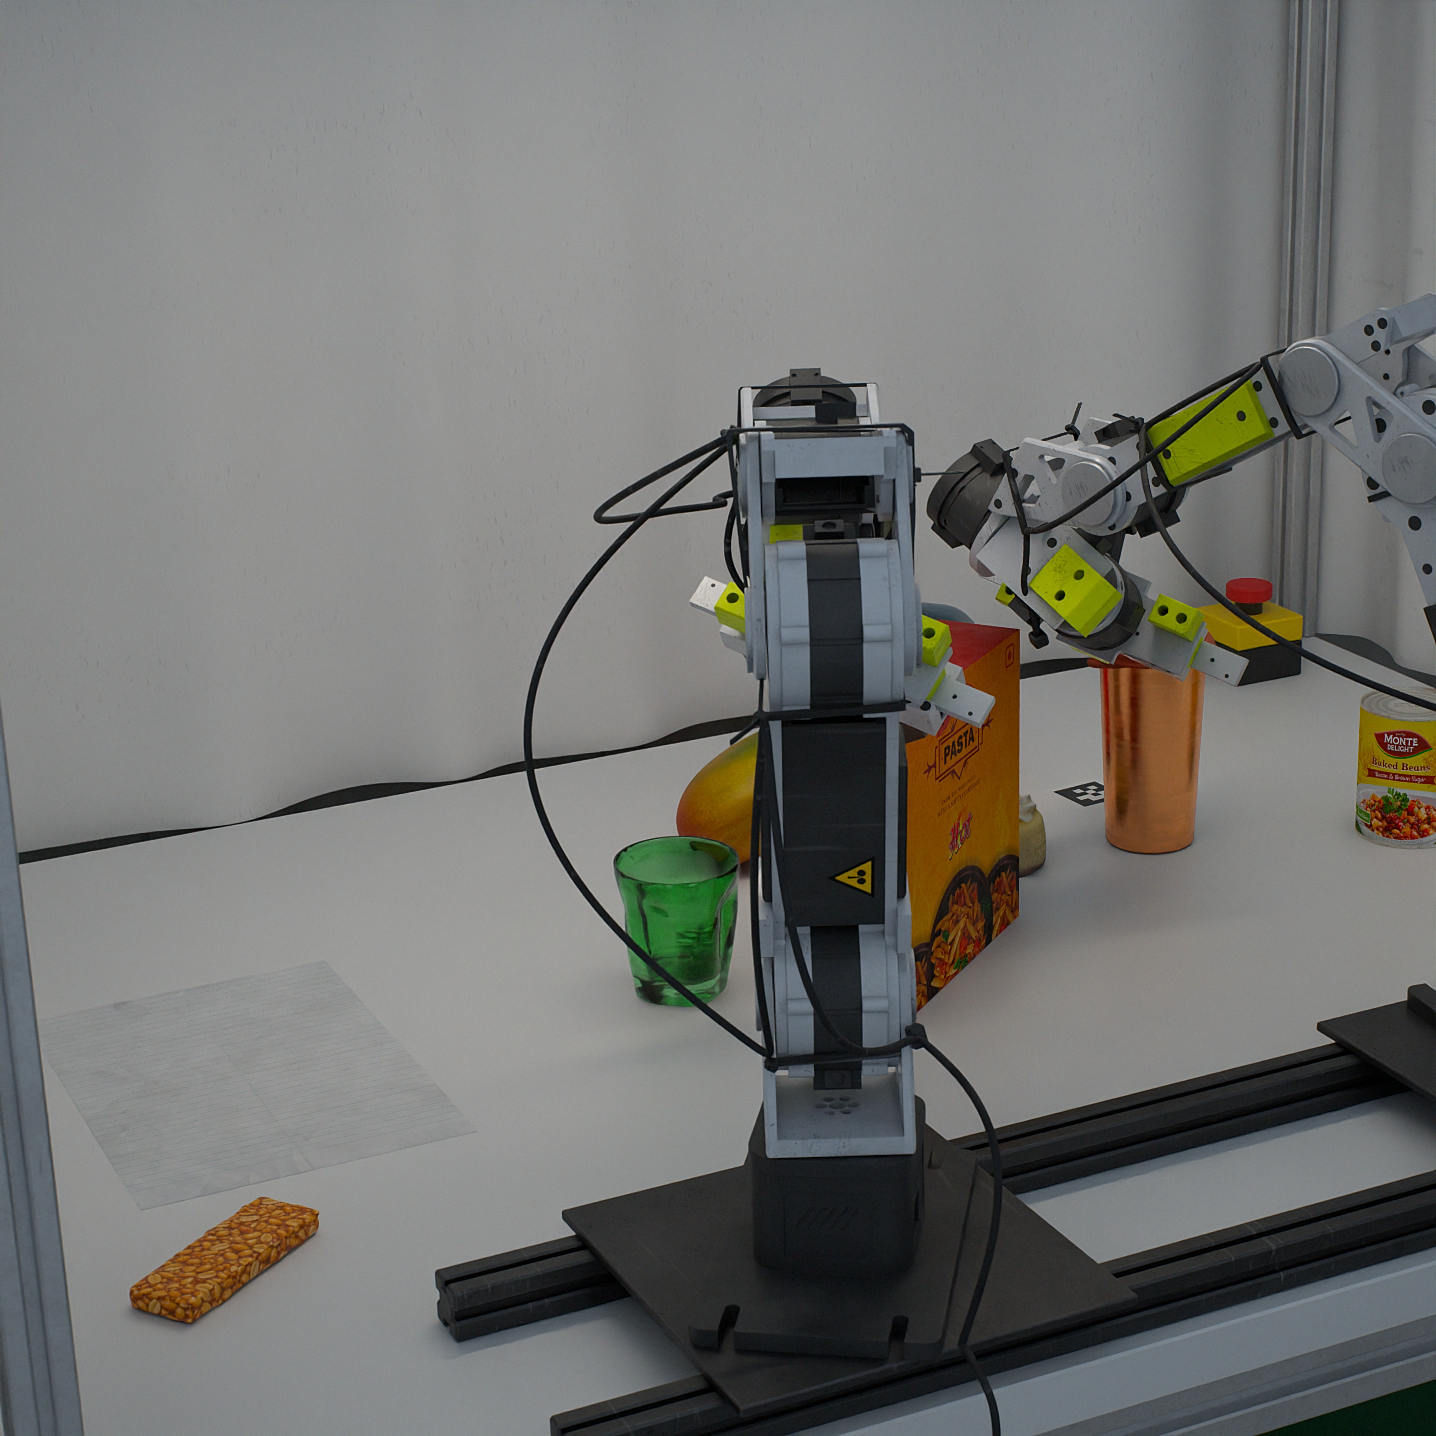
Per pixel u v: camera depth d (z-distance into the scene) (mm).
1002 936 2075
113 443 2218
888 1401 1509
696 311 2410
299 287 2259
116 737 2287
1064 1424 1549
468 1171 1767
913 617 1398
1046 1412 1541
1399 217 2532
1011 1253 1582
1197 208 2570
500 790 2383
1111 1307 1532
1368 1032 1826
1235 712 2508
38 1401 1297
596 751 2463
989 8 2436
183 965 2070
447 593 2358
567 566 2408
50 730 2266
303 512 2312
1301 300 2588
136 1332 1603
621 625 2438
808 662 1384
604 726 2458
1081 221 2529
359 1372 1558
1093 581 1909
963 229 2484
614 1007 1982
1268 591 2576
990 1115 1816
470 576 2369
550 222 2319
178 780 2309
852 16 2377
